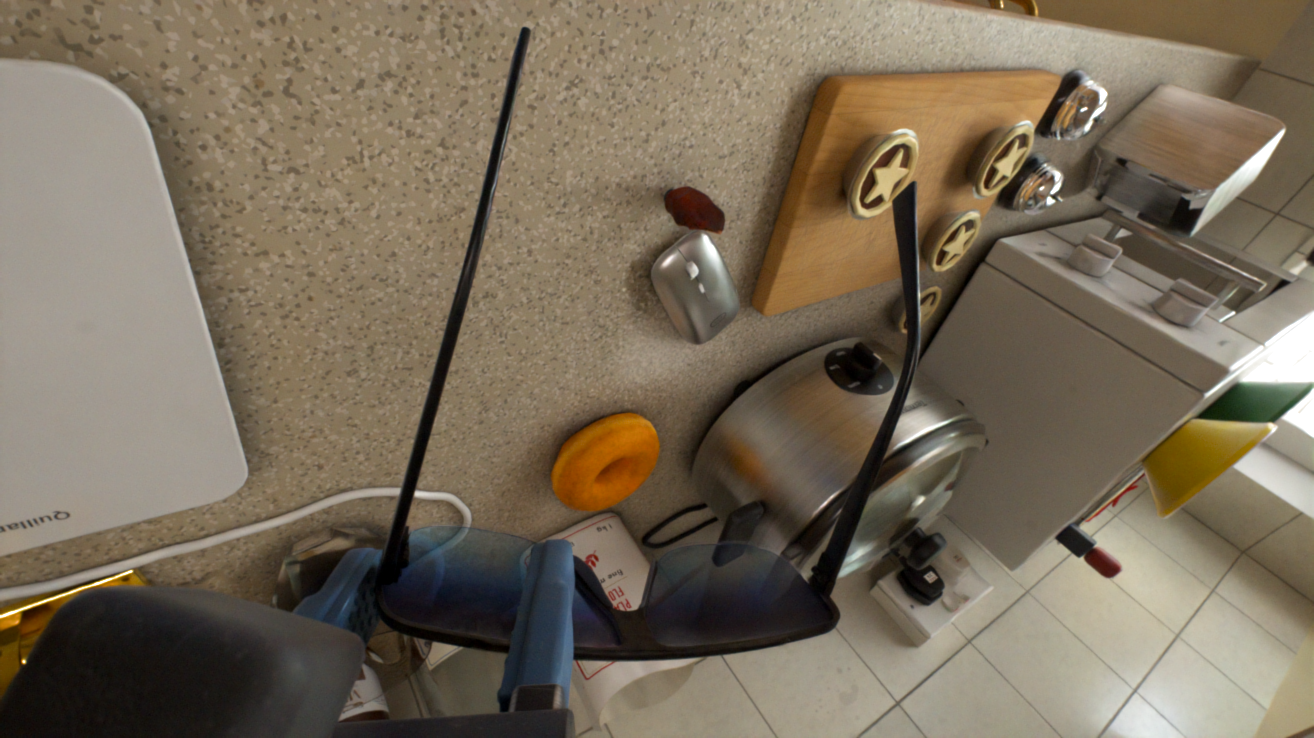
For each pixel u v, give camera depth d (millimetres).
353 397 349
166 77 215
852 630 723
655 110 337
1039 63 522
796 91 387
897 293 660
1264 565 957
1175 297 591
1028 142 523
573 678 526
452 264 329
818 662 683
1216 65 744
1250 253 884
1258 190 862
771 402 558
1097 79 599
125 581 337
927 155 485
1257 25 825
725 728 609
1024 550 739
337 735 103
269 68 230
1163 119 670
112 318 239
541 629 137
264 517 369
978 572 831
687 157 372
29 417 245
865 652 704
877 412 540
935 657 718
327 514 397
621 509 626
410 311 333
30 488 264
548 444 483
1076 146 672
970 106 475
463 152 292
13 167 195
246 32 219
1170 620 836
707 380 555
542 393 439
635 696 550
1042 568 860
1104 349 617
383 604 149
